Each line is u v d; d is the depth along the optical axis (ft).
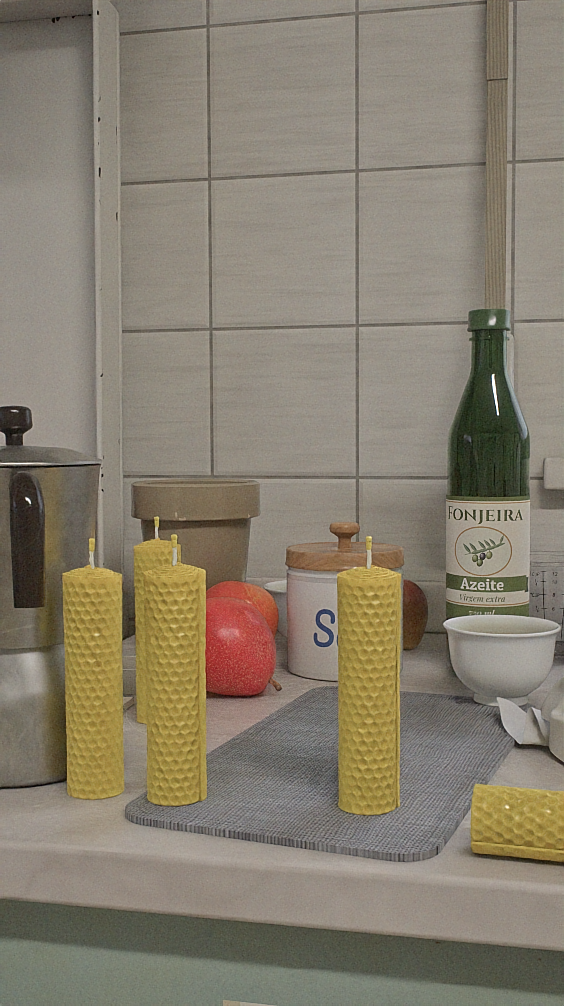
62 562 2.050
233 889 1.692
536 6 3.435
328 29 3.577
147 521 3.204
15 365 3.635
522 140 3.469
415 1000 1.712
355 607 1.826
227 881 1.693
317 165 3.613
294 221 3.641
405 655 3.213
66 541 2.051
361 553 2.858
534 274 3.488
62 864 1.751
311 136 3.611
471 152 3.505
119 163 3.541
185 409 3.763
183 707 1.887
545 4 3.429
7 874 1.773
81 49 3.535
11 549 1.873
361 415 3.634
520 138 3.470
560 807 1.652
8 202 3.614
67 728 1.997
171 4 3.683
